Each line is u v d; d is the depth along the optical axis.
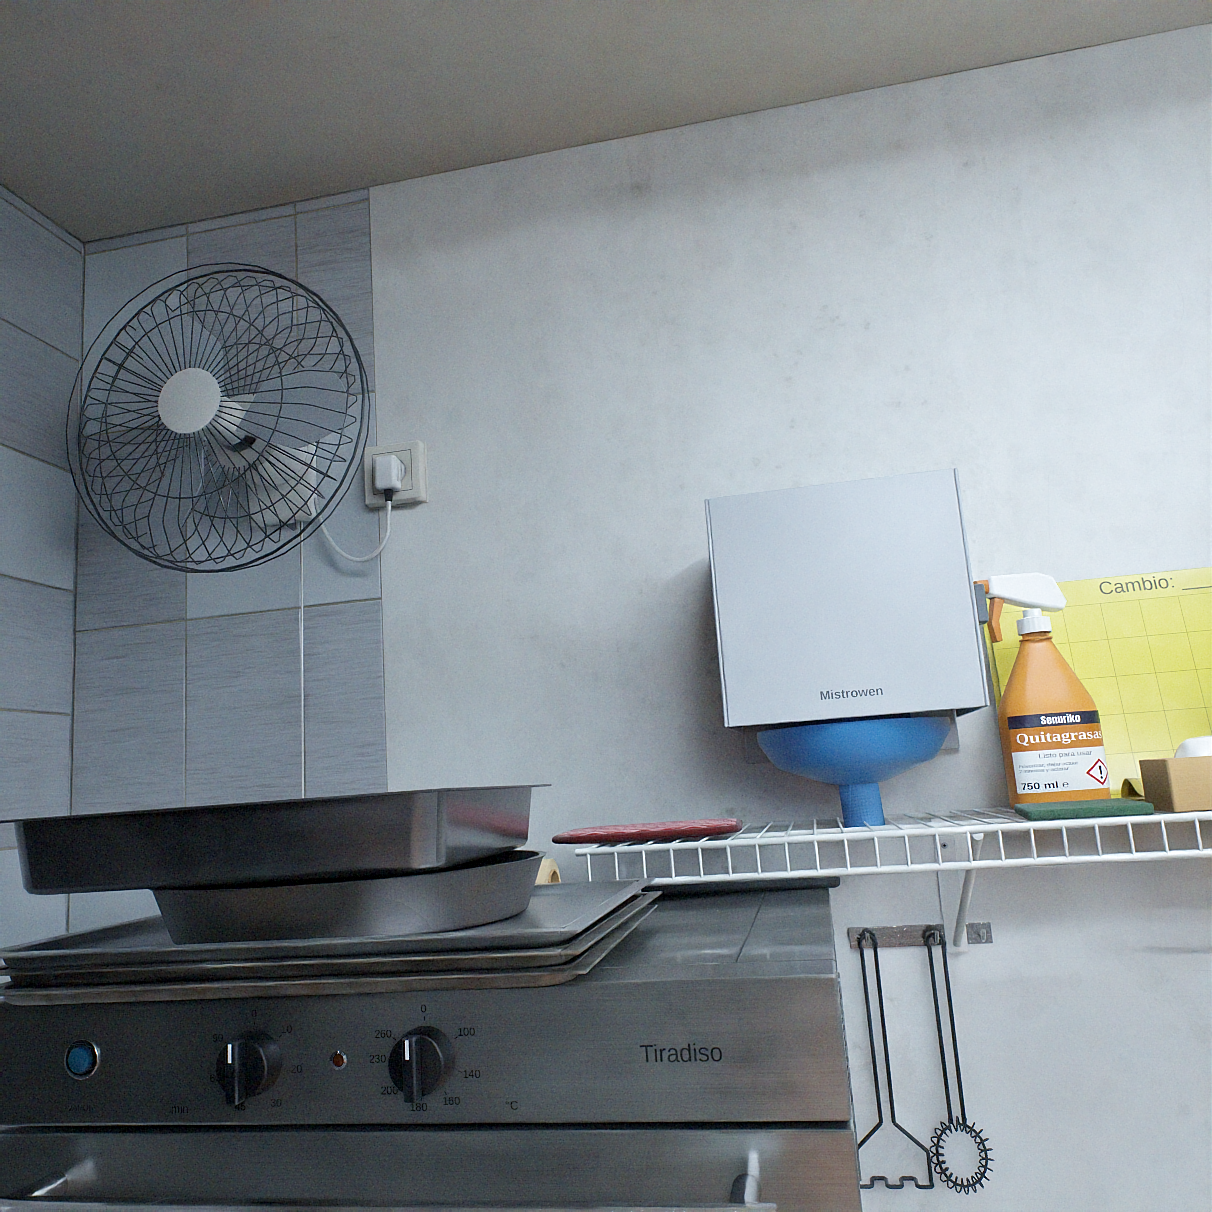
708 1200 0.594
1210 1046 1.091
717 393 1.323
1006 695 1.074
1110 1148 1.095
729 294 1.341
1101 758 1.042
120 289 1.544
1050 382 1.238
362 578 1.384
